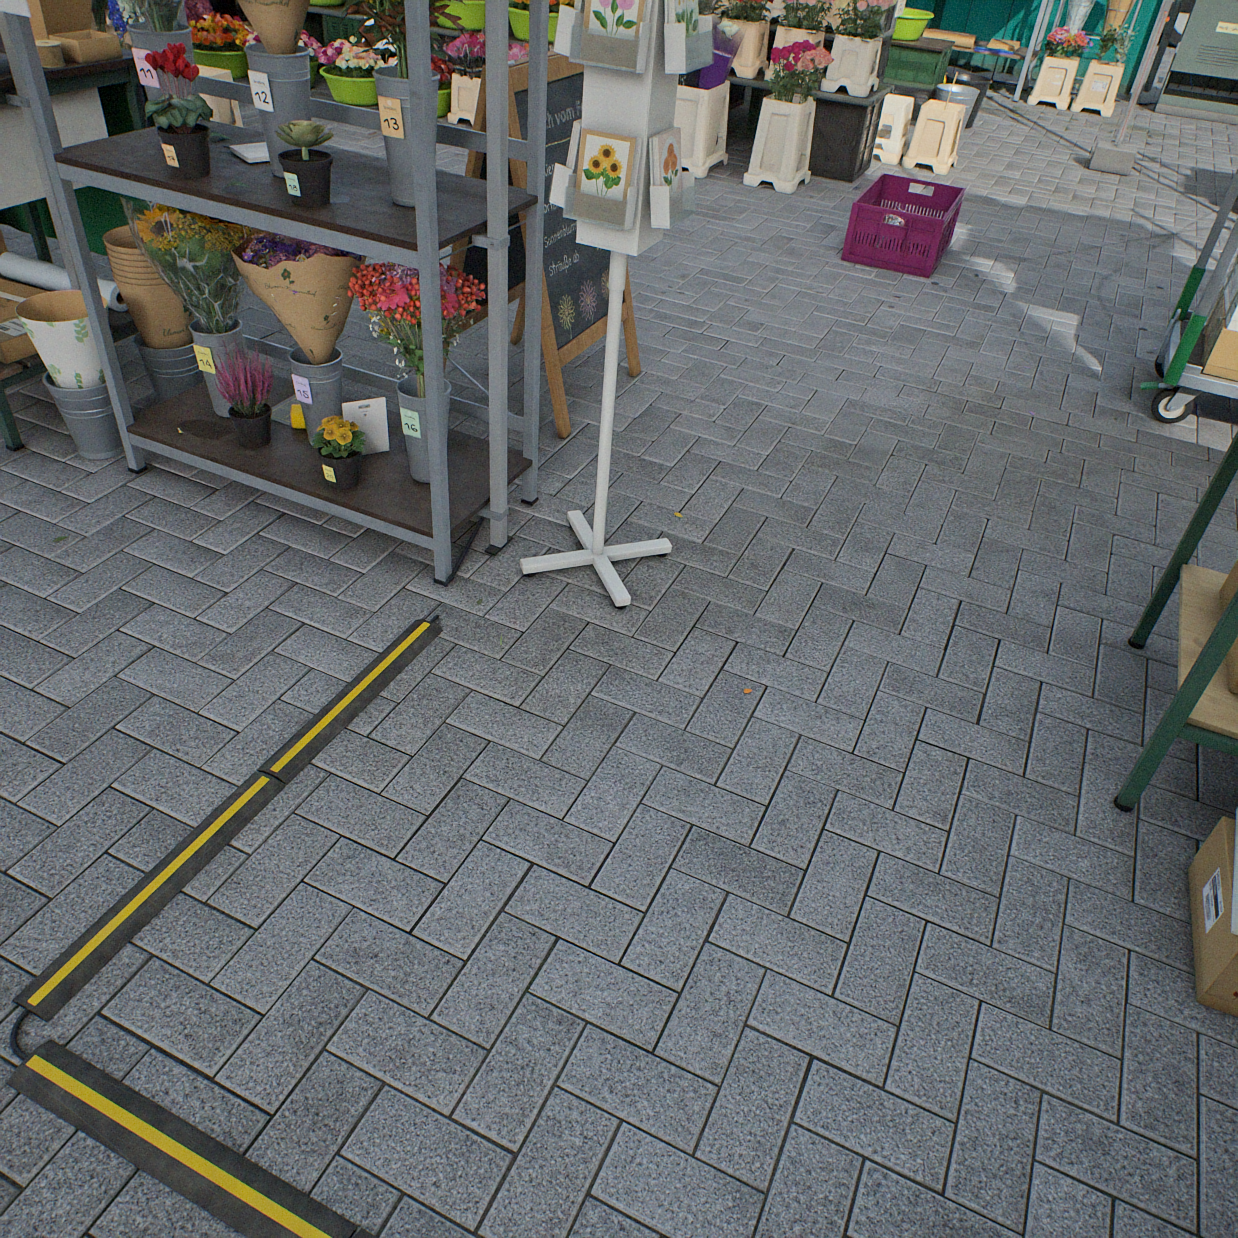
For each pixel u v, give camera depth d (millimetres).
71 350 2460
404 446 2573
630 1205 1318
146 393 2992
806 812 1879
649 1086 1446
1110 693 2218
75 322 2416
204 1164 1308
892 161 5883
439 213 2012
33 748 1871
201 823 1752
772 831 1837
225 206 2013
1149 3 7774
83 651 2088
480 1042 1481
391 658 2117
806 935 1668
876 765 1991
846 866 1787
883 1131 1420
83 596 2225
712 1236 1296
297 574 2345
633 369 3311
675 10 1651
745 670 2190
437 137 2205
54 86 2457
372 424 2486
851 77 5213
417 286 2088
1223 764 2065
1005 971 1640
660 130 1818
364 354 3317
